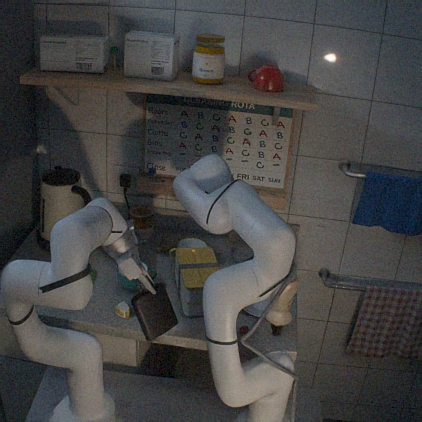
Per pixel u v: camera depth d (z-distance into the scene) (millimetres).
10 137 1559
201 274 1457
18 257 1616
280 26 1525
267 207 1047
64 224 946
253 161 1701
